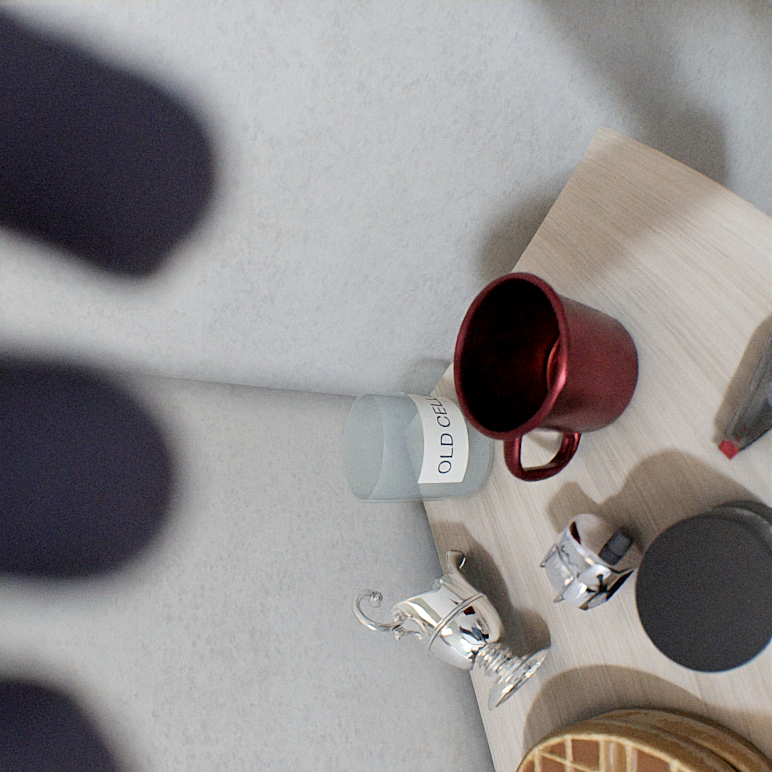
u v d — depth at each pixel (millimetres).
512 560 261
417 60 218
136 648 216
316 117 240
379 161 275
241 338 383
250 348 396
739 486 125
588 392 170
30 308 295
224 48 190
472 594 237
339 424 444
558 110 253
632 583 168
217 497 330
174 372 399
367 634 287
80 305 309
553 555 179
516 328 235
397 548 357
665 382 171
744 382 129
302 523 343
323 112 238
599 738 123
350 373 452
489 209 321
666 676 130
